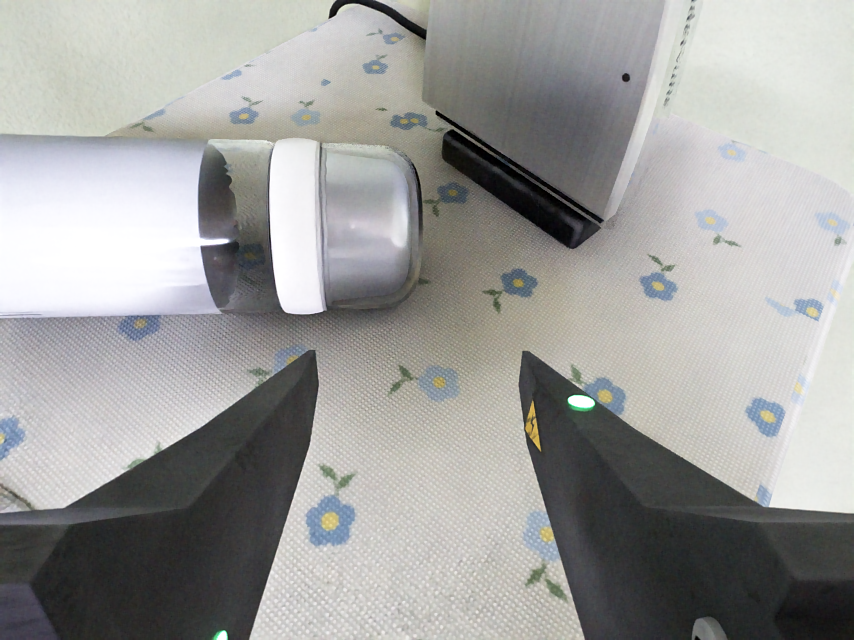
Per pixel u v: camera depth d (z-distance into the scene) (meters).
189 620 0.073
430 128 0.305
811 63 0.331
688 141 0.310
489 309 0.231
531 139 0.223
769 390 0.214
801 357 0.225
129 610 0.060
